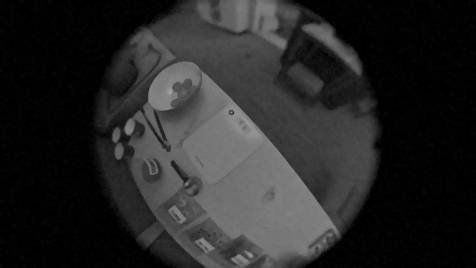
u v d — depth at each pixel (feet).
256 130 0.882
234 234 0.744
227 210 0.799
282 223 0.760
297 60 3.217
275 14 5.503
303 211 0.777
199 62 4.184
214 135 0.874
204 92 1.026
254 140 0.865
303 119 3.586
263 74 3.994
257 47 4.423
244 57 4.223
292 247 0.685
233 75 3.971
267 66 4.106
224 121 0.898
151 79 0.910
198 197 0.822
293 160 3.286
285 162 0.883
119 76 0.642
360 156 3.233
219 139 0.867
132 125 0.856
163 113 0.984
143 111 0.968
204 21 5.331
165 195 0.815
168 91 0.966
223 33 4.772
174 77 0.950
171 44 4.704
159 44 1.022
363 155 3.236
